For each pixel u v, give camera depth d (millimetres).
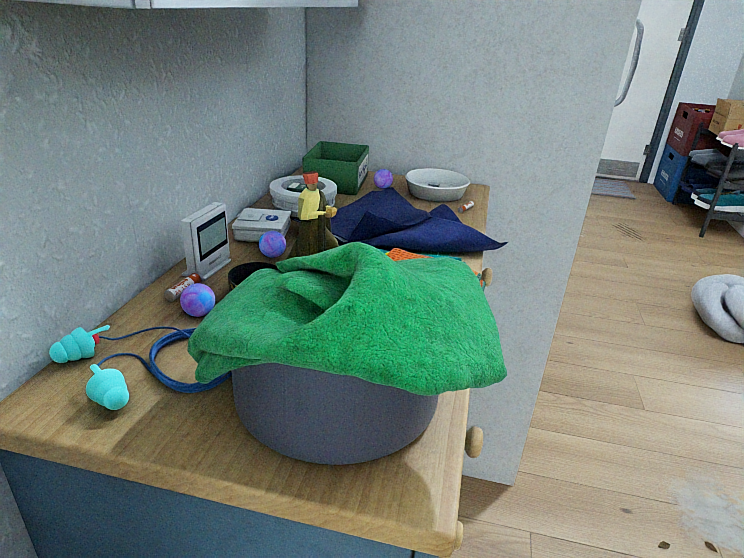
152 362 480
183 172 685
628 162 4069
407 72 1019
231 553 435
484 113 1021
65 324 520
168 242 676
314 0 635
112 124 542
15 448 419
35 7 432
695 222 3377
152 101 600
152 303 589
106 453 399
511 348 1248
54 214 485
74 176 502
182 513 425
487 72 987
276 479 386
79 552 491
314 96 1081
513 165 1054
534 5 921
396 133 1078
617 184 4001
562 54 945
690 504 1424
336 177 931
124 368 487
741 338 2118
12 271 450
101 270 560
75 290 527
